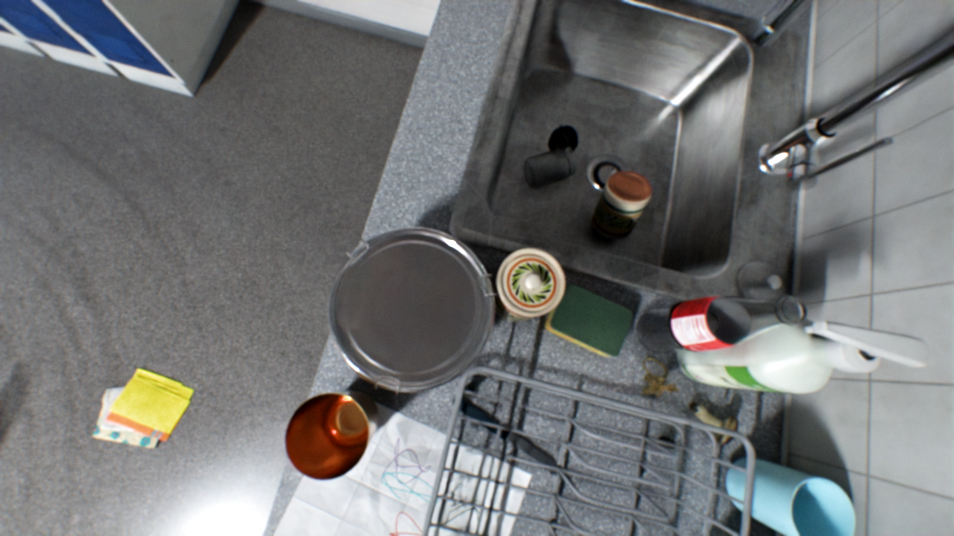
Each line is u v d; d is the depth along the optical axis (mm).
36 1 1185
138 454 1248
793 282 549
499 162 694
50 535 1186
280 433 1291
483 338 407
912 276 409
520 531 458
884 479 387
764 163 576
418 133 555
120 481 1229
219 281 1378
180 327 1337
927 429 364
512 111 707
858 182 496
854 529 386
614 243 713
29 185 1399
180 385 1294
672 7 631
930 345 378
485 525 457
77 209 1394
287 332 1359
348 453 424
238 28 1592
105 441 1249
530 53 734
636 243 717
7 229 1362
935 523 342
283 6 1607
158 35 1281
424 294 416
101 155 1441
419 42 1610
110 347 1308
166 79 1439
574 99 770
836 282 490
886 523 376
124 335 1319
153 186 1431
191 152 1469
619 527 467
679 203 709
